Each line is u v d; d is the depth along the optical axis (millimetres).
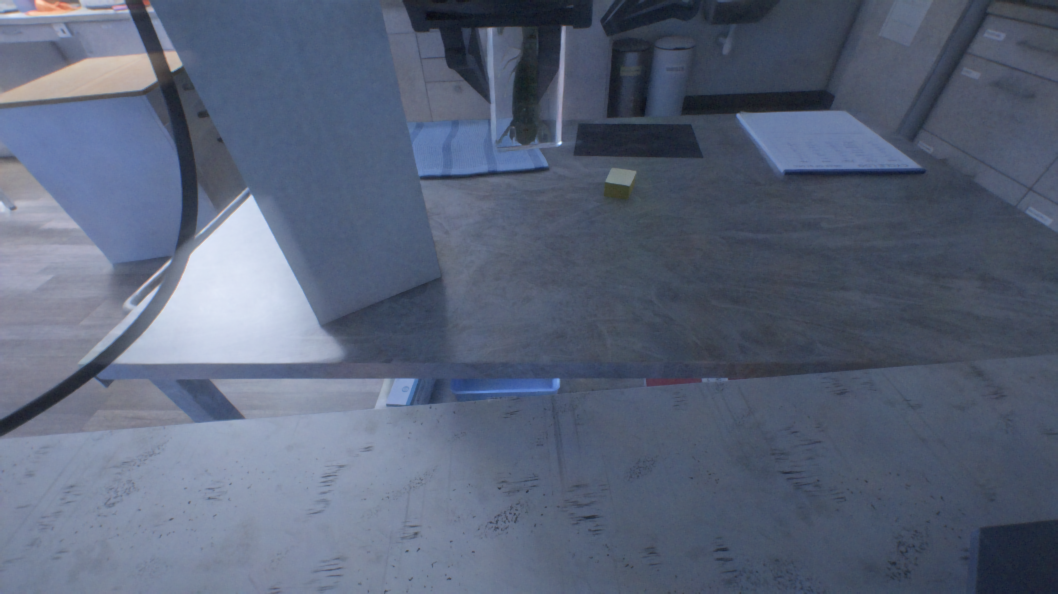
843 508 288
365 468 325
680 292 507
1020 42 1531
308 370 464
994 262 521
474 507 299
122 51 2764
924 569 260
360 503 305
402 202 463
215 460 335
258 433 352
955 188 652
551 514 293
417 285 537
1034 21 1490
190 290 554
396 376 466
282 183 389
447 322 488
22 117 1722
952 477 299
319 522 297
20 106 1698
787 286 506
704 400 355
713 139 830
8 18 2643
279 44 330
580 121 934
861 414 339
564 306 499
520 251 584
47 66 3227
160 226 2114
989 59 1654
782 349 436
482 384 1273
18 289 2076
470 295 521
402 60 2775
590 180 728
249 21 314
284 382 1573
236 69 326
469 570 271
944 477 300
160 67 187
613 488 304
